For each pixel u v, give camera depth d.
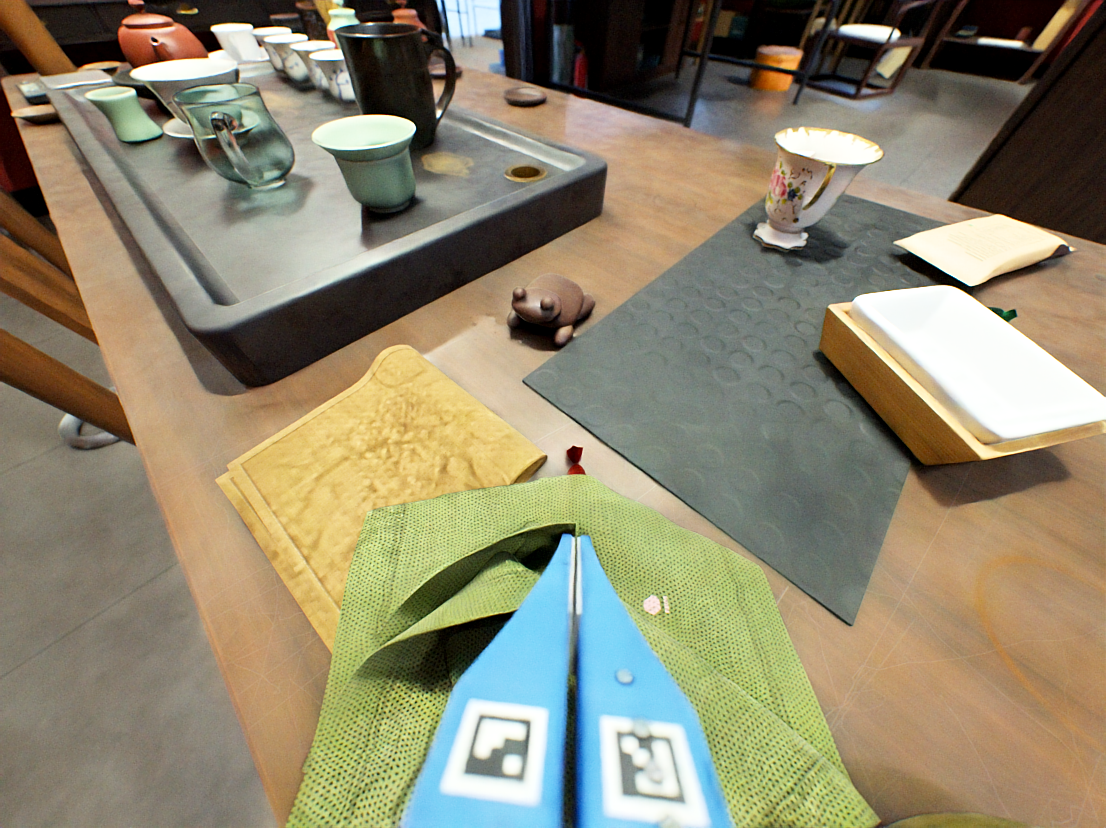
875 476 0.221
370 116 0.327
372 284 0.274
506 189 0.373
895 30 3.274
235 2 1.543
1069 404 0.209
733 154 0.550
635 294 0.329
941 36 3.995
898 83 3.460
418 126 0.411
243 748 0.667
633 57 3.432
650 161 0.529
